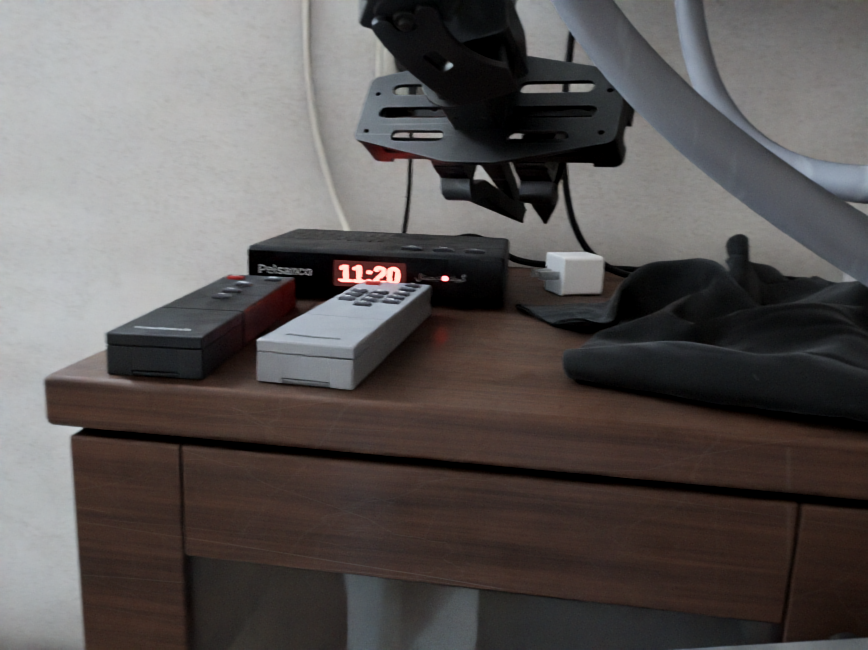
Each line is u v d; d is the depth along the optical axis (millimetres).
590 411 339
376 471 347
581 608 600
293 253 549
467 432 337
